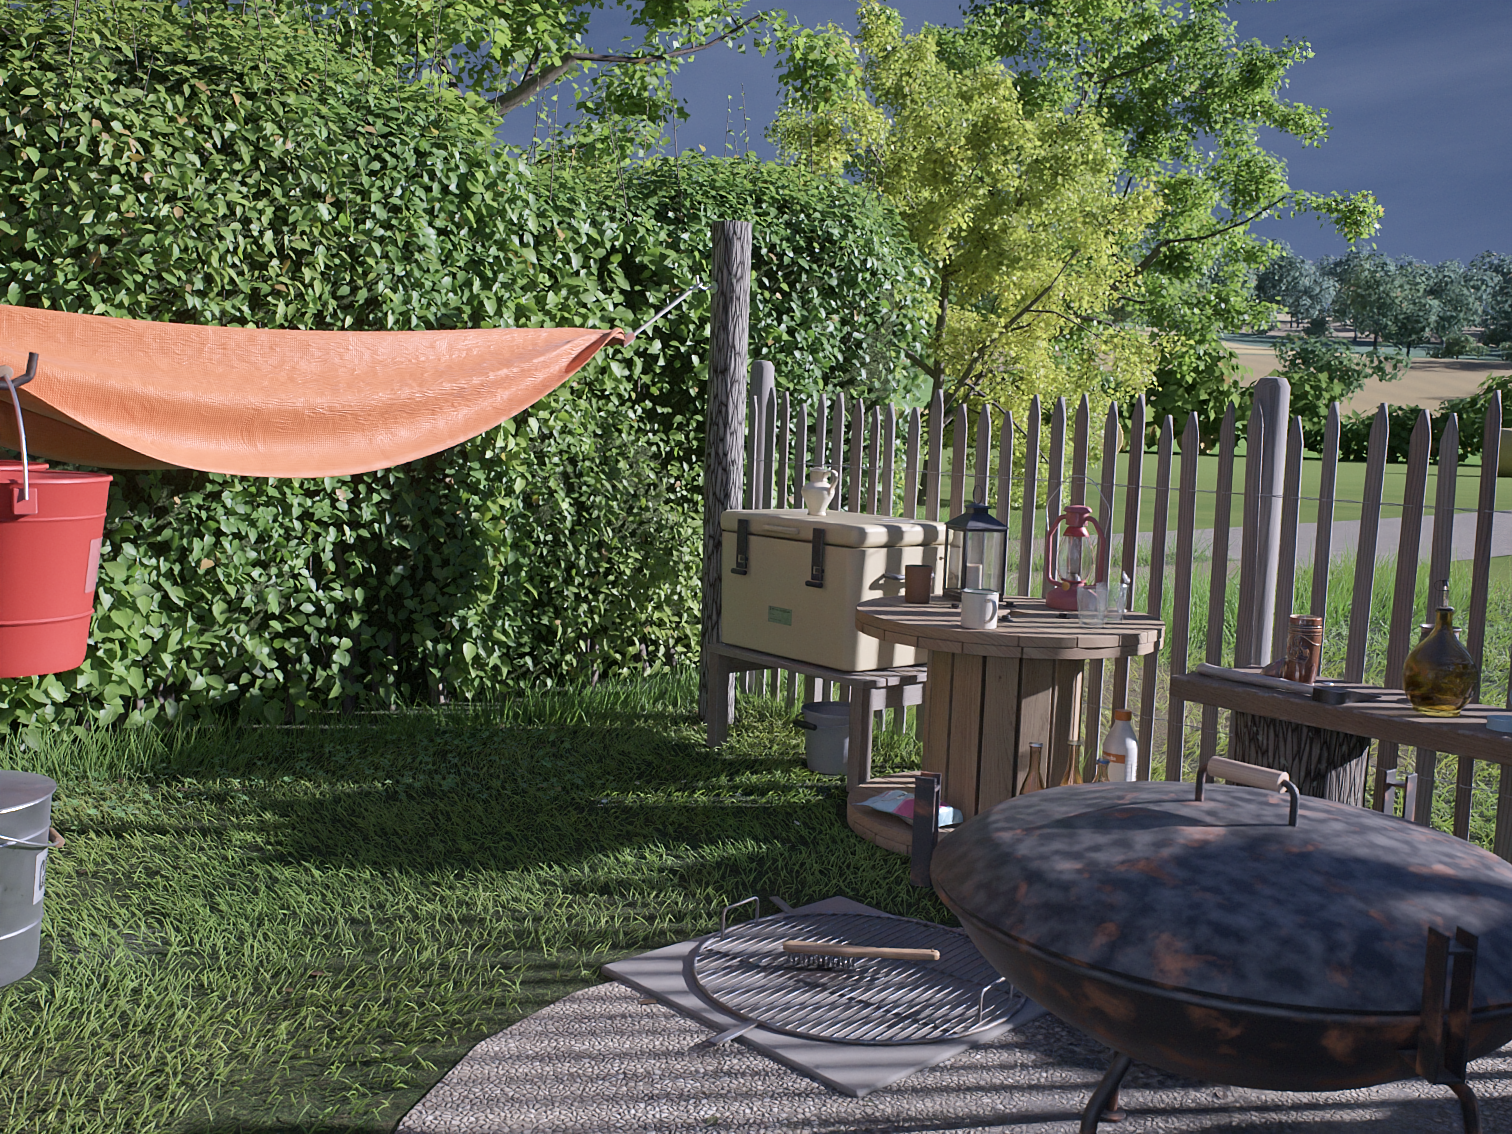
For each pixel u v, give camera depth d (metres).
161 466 3.528
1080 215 16.320
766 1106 1.968
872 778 3.829
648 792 3.579
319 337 3.440
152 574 3.808
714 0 14.290
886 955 2.421
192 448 3.218
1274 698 2.877
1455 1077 1.271
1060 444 3.757
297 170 3.906
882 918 2.689
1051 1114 1.973
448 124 4.291
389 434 3.531
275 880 2.840
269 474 3.289
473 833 3.169
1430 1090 2.086
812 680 4.343
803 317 5.175
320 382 3.414
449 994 2.299
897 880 2.978
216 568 3.928
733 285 4.288
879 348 5.426
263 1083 1.964
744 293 4.307
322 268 3.922
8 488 1.655
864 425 5.612
